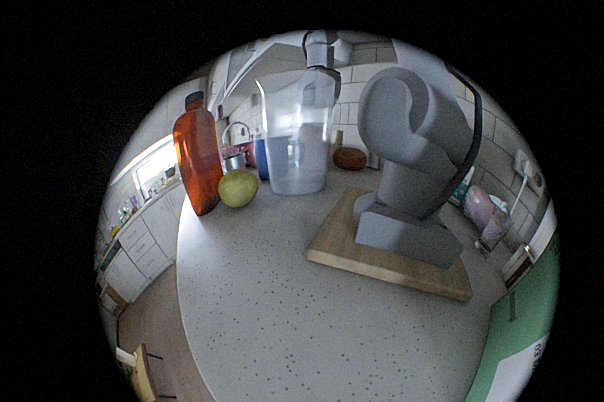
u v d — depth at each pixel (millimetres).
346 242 109
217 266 101
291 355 66
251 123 706
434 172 66
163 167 656
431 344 68
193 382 441
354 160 286
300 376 59
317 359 66
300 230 136
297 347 69
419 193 84
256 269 102
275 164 225
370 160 347
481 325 70
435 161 57
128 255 439
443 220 186
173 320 695
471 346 60
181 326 690
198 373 506
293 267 106
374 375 59
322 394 53
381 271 94
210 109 441
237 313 78
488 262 128
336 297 92
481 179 188
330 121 405
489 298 87
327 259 102
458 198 241
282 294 91
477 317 76
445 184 72
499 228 97
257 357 63
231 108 622
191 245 118
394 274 92
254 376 55
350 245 107
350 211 141
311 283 98
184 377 432
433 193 79
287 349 68
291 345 70
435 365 58
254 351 65
